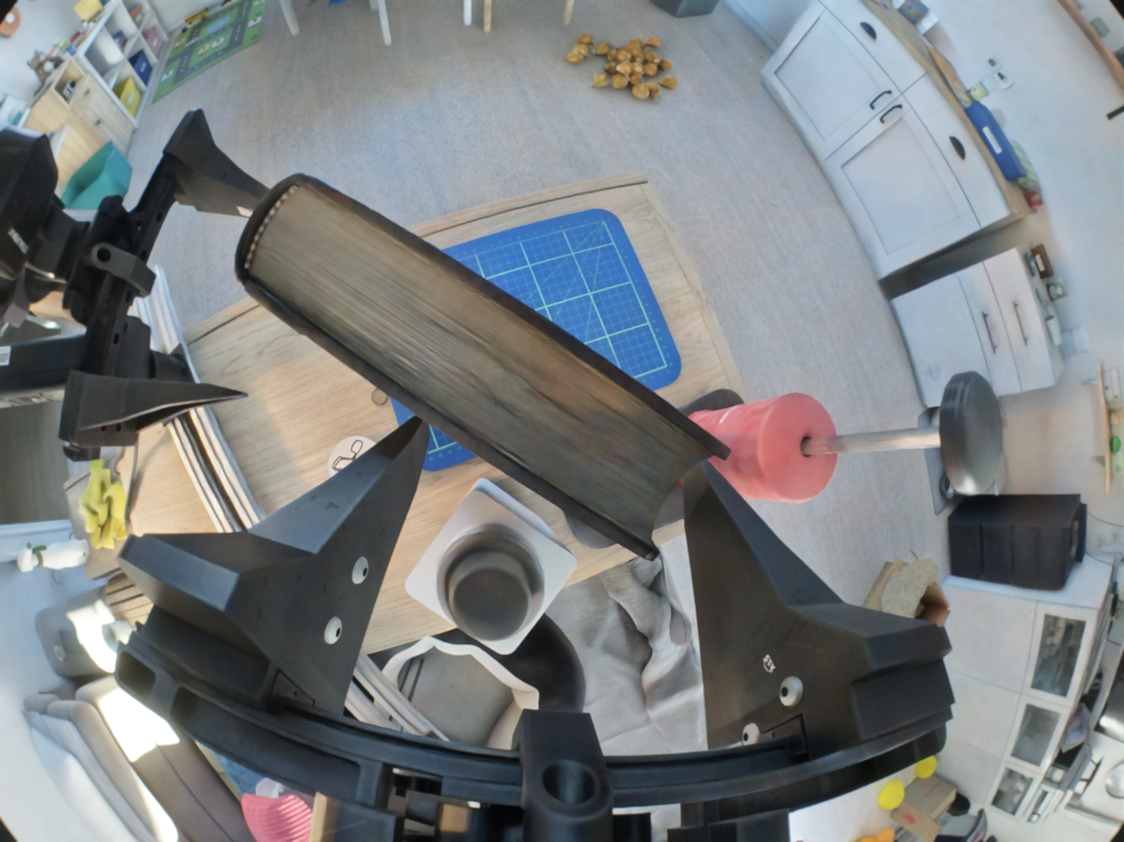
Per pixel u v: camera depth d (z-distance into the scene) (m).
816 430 0.290
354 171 1.283
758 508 1.401
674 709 0.845
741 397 0.482
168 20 0.999
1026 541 1.041
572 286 0.459
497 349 0.094
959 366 1.281
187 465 0.354
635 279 0.471
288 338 0.407
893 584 1.296
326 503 0.076
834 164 1.485
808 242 1.557
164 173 0.114
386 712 0.656
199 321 1.146
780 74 1.457
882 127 1.133
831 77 1.213
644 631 0.813
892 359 1.586
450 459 0.423
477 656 0.662
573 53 1.407
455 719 0.747
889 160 1.200
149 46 0.922
